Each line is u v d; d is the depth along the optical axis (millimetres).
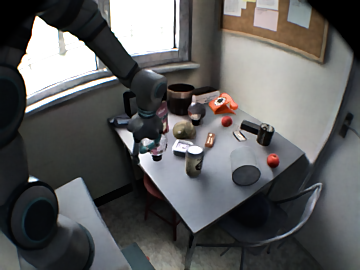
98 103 1037
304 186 1079
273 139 986
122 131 1015
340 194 830
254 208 885
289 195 1159
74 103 945
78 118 1017
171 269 1196
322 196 962
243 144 941
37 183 239
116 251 391
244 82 1126
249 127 1000
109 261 372
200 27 1030
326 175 897
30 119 823
